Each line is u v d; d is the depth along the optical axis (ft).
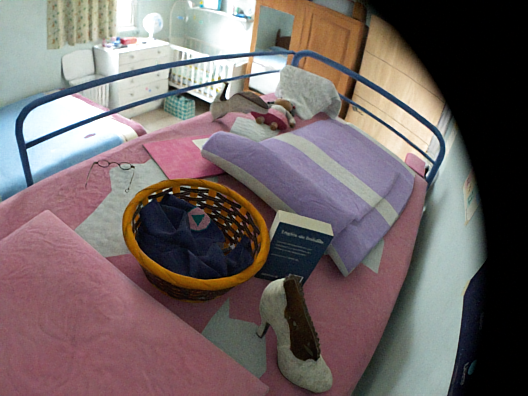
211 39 11.221
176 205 2.261
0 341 1.566
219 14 9.998
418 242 2.890
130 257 2.293
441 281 1.516
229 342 1.892
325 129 3.362
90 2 8.383
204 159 2.957
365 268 2.210
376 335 1.844
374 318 1.929
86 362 1.493
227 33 10.425
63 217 2.538
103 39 9.581
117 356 1.501
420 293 1.898
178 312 2.032
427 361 1.124
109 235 2.408
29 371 1.470
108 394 1.390
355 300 2.033
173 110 11.966
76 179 2.821
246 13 9.077
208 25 10.797
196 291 1.821
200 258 1.985
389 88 5.851
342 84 6.874
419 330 1.503
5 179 6.889
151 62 10.580
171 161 2.926
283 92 3.884
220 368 1.508
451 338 0.969
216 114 3.393
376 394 1.566
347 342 1.837
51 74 10.041
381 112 6.593
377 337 1.834
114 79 2.639
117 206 2.591
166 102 12.075
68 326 1.615
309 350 1.773
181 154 3.000
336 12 5.313
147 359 1.493
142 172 2.857
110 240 2.380
